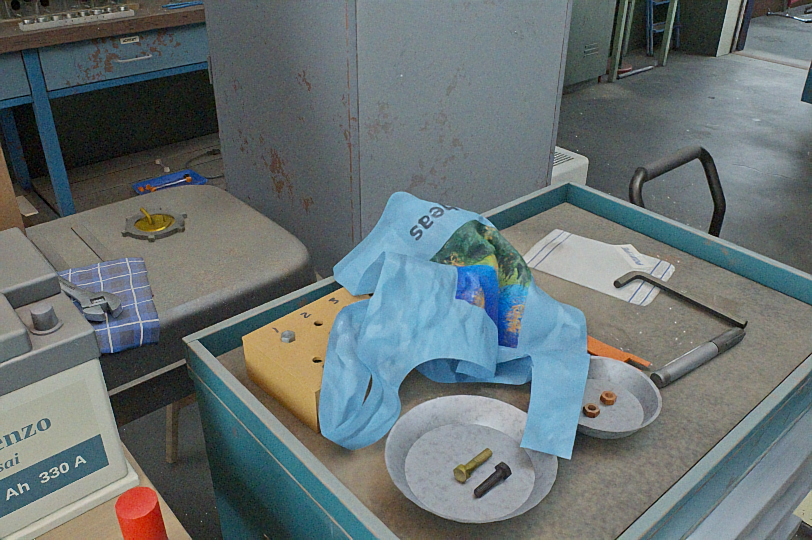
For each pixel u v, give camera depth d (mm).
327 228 1367
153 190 2791
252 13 1318
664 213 3083
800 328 783
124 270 1147
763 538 755
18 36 2098
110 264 1166
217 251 1218
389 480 591
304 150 1337
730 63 5273
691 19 5481
